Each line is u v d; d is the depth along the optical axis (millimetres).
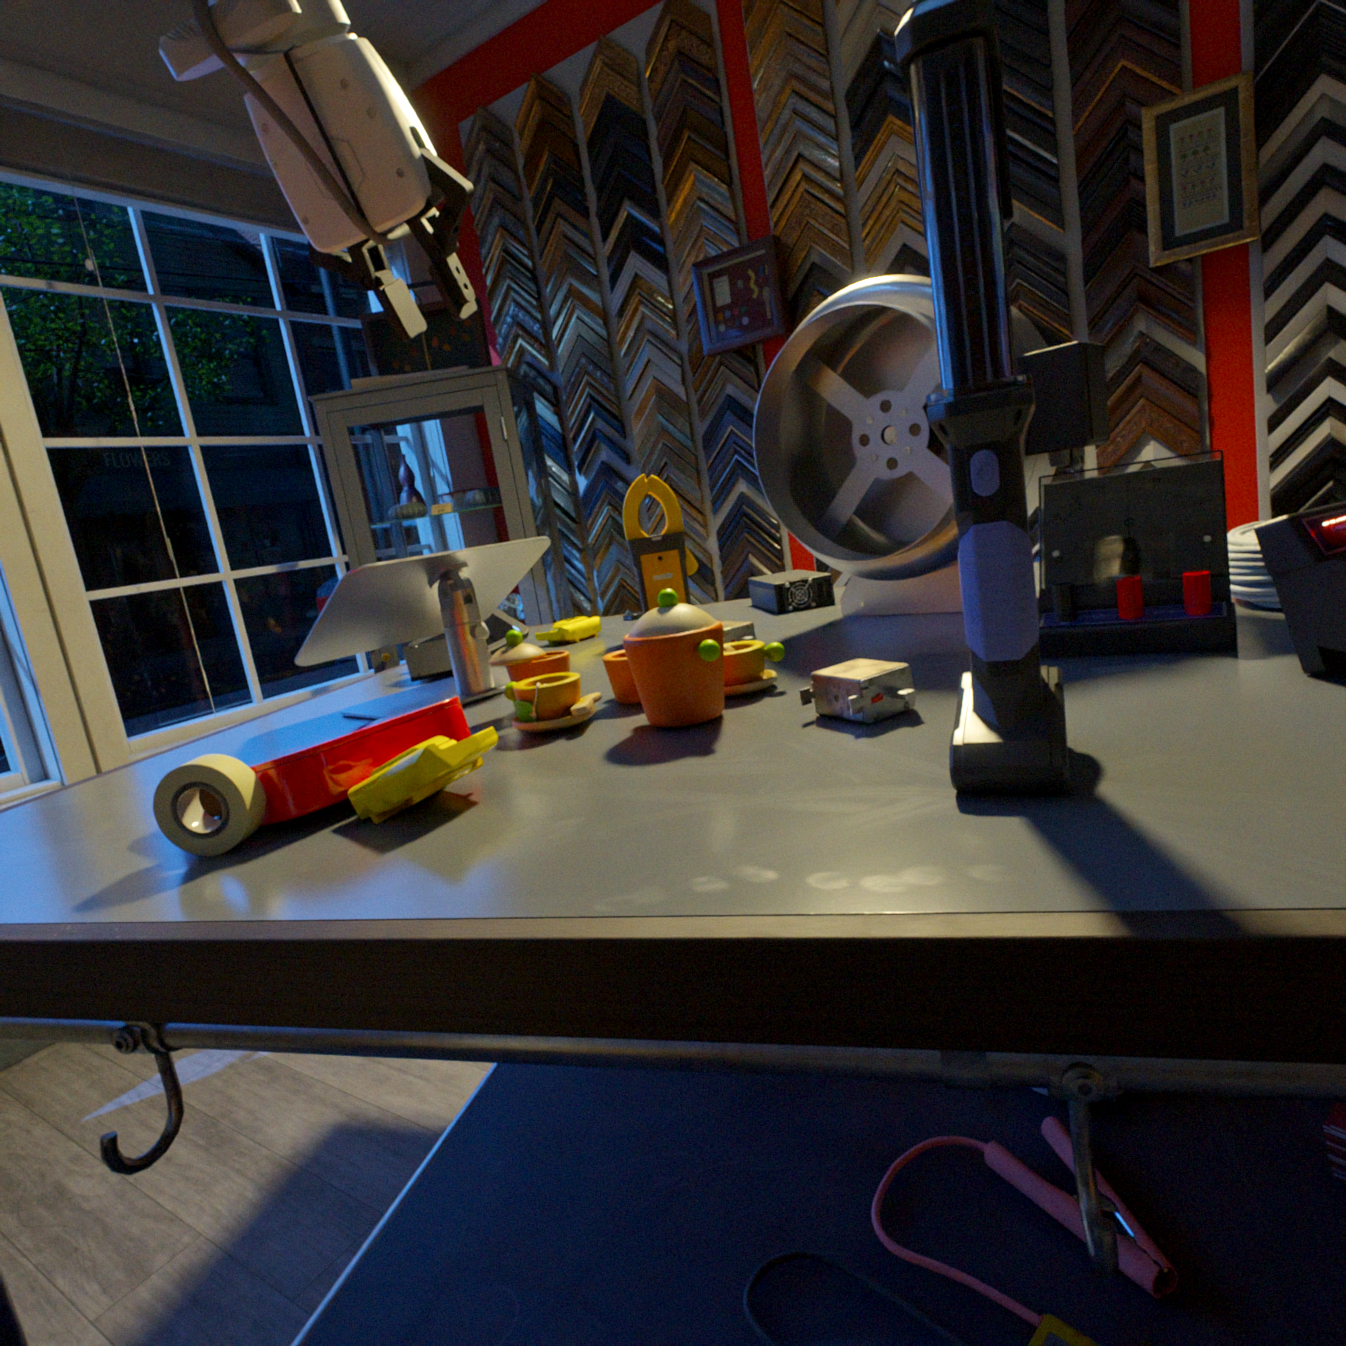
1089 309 1951
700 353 2534
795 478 988
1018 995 262
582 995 307
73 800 659
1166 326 1875
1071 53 1855
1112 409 1971
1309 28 1644
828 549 877
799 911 297
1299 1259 741
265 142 534
